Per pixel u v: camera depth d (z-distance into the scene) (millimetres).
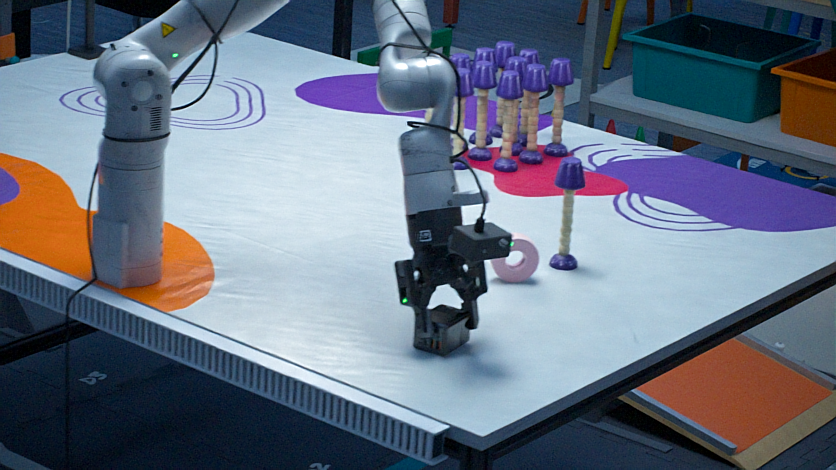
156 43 2959
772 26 7785
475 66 3575
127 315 2921
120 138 2912
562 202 3442
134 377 4535
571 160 3108
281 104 3857
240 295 2987
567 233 3146
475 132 3709
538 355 2851
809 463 4337
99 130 3651
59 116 3712
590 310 3013
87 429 4285
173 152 3563
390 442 2666
